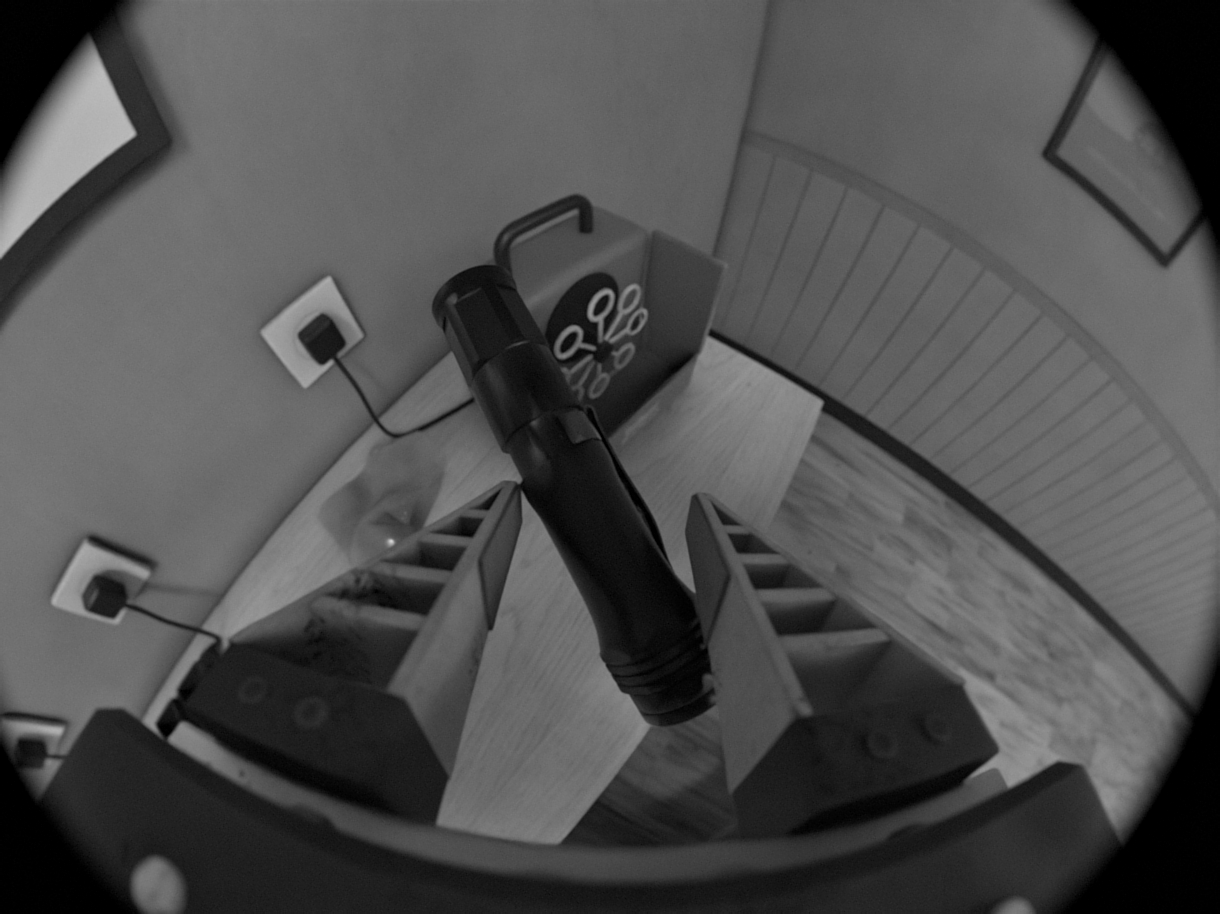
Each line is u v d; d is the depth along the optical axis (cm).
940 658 103.8
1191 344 31.1
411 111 27.5
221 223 20.1
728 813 86.4
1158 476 53.9
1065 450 82.6
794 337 137.6
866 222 90.0
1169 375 40.8
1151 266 33.7
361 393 38.9
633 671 8.2
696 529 9.5
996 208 61.0
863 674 5.4
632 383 48.4
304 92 18.9
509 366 9.7
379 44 20.5
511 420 9.5
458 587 6.1
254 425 32.1
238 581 36.3
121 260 14.4
